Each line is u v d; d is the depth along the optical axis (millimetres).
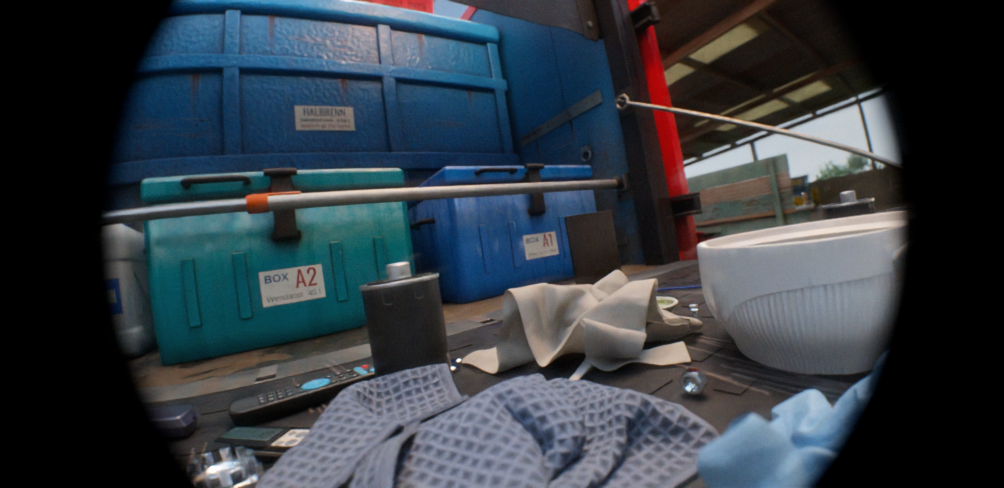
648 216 1144
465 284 951
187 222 641
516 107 1761
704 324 435
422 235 1167
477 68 1719
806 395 163
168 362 589
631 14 1210
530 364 401
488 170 981
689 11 2768
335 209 806
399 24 1508
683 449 190
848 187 5764
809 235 378
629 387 297
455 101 1632
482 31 1727
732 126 6539
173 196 632
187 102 1072
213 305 650
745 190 2905
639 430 207
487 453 172
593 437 214
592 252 606
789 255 234
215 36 1131
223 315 658
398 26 1515
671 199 1174
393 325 313
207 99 1108
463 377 391
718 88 4559
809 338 230
